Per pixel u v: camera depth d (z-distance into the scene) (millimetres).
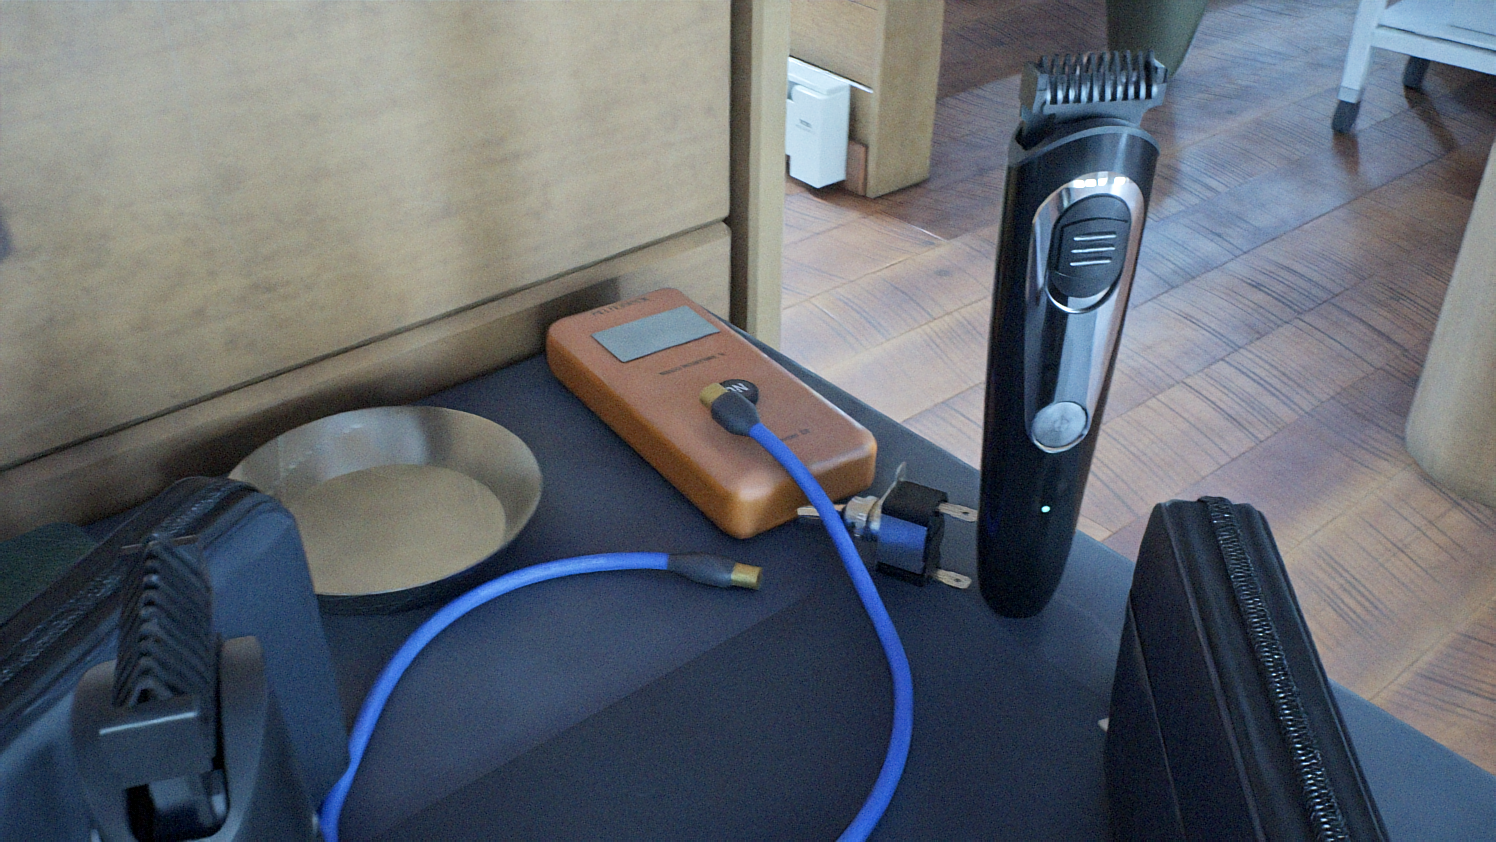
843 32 2372
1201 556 310
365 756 394
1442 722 1422
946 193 2471
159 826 181
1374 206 2454
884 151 2410
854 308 2119
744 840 368
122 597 184
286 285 498
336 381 527
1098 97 362
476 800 378
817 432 485
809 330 2062
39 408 459
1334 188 2516
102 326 461
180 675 170
